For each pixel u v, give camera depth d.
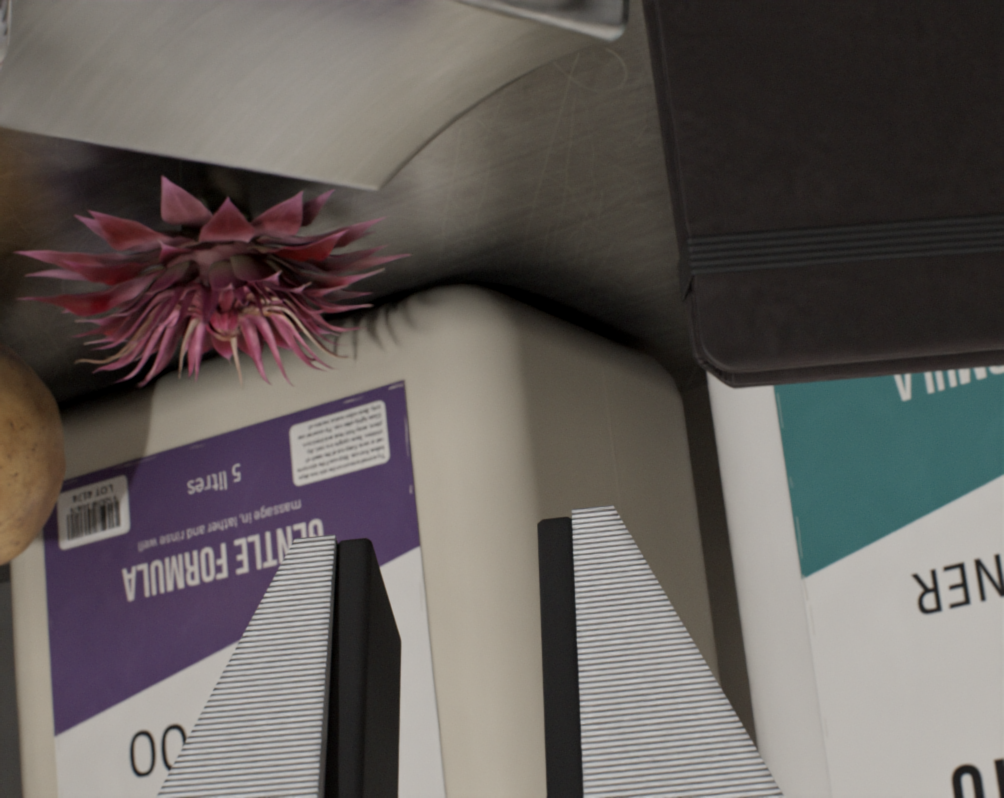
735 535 0.508
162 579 0.599
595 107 0.480
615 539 0.113
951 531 0.468
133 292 0.518
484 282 0.588
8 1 0.249
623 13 0.383
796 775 0.482
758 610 0.497
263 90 0.398
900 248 0.359
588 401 0.597
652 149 0.508
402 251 0.557
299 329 0.538
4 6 0.246
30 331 0.586
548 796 0.103
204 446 0.600
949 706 0.461
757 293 0.356
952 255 0.360
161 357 0.525
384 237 0.546
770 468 0.500
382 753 0.112
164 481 0.606
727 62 0.367
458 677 0.539
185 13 0.364
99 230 0.495
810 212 0.361
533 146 0.498
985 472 0.465
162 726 0.589
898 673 0.470
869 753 0.471
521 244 0.561
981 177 0.364
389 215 0.531
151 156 0.479
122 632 0.604
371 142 0.425
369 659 0.111
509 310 0.574
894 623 0.472
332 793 0.104
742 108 0.365
